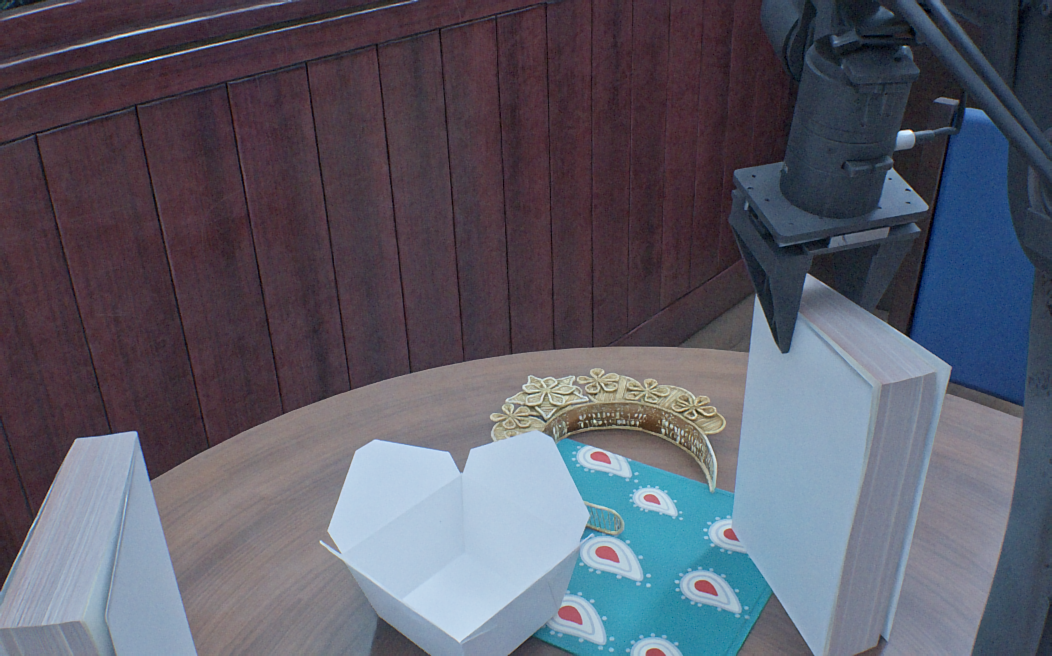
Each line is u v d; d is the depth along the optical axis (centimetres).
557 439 93.1
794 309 64.8
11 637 42.2
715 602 74.0
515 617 68.0
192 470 91.5
